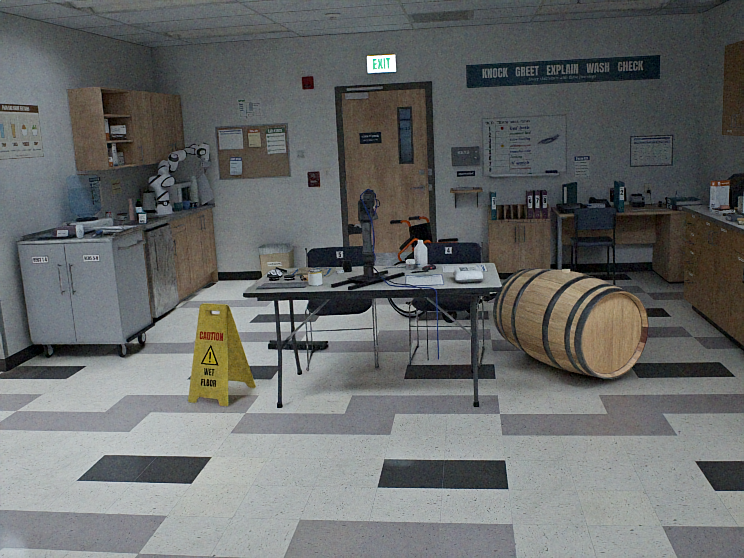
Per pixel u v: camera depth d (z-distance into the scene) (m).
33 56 5.926
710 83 7.238
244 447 3.965
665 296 6.828
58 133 6.287
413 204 8.157
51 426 4.379
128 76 7.633
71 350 5.988
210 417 4.414
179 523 3.204
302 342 5.754
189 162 8.393
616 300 4.562
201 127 8.293
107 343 5.638
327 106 8.068
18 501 3.459
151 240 6.685
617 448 3.728
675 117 7.633
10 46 5.619
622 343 4.643
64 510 3.357
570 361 4.589
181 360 5.581
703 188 7.555
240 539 3.055
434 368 5.118
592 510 3.145
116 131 6.905
